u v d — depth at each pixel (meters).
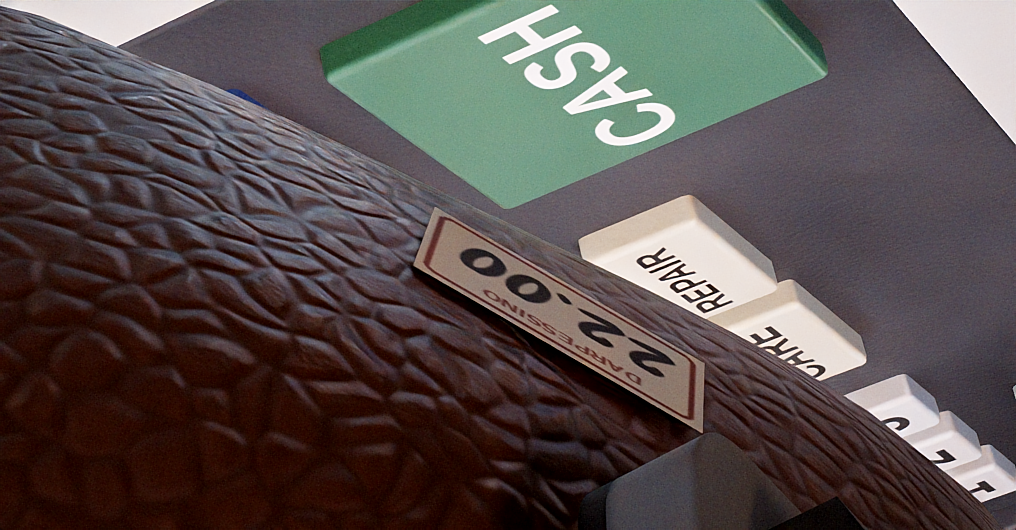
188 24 0.314
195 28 0.315
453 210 0.165
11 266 0.131
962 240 0.410
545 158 0.350
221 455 0.126
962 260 0.416
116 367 0.127
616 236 0.381
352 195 0.156
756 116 0.361
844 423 0.167
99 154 0.146
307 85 0.332
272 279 0.139
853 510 0.156
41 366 0.126
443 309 0.145
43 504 0.121
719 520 0.120
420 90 0.328
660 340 0.159
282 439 0.128
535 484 0.135
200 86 0.168
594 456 0.140
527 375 0.144
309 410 0.130
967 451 0.480
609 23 0.322
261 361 0.131
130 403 0.126
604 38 0.325
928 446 0.474
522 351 0.147
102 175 0.143
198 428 0.127
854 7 0.340
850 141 0.373
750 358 0.168
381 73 0.323
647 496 0.121
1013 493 0.520
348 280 0.143
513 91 0.333
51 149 0.145
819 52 0.343
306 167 0.157
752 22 0.329
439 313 0.145
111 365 0.127
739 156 0.371
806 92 0.358
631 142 0.351
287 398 0.130
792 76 0.343
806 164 0.377
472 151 0.345
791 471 0.154
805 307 0.411
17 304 0.128
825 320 0.419
